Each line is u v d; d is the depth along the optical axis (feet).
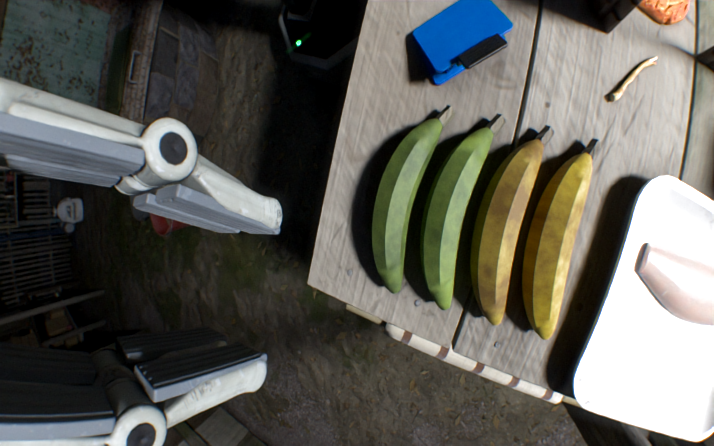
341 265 0.928
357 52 0.825
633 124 0.545
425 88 0.762
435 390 3.613
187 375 0.204
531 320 0.664
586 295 0.647
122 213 6.472
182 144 0.193
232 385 0.245
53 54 3.019
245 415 5.236
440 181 0.678
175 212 0.271
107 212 6.933
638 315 0.575
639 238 0.562
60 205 7.124
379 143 0.833
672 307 0.503
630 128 0.550
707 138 0.436
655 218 0.535
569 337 0.675
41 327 7.345
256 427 5.146
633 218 0.520
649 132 0.526
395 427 3.911
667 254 0.506
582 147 0.616
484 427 3.387
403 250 0.778
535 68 0.640
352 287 0.922
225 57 4.398
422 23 0.739
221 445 4.582
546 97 0.639
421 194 0.803
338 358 4.139
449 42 0.657
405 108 0.791
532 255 0.626
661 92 0.492
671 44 0.451
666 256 0.507
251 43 4.151
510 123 0.685
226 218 0.252
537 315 0.629
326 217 0.930
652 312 0.555
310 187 4.001
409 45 0.763
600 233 0.618
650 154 0.532
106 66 3.787
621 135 0.565
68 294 9.642
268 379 4.801
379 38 0.794
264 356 0.297
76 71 3.568
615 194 0.590
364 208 0.875
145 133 0.166
